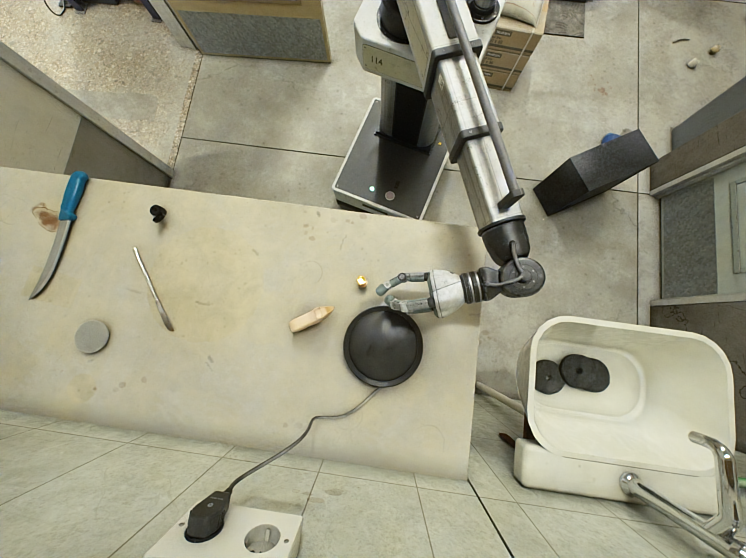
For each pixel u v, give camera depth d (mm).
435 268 619
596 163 1240
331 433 572
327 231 634
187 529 292
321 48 1573
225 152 1589
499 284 430
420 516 434
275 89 1644
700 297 1222
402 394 582
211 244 631
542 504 511
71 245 634
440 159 1301
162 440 551
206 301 613
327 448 568
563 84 1634
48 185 655
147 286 619
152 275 622
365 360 577
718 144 1232
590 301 1453
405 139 1279
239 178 1566
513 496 525
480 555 373
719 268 1212
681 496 550
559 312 1446
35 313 612
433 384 584
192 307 611
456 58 478
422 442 568
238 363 594
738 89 1276
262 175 1567
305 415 578
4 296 618
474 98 467
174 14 1498
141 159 1376
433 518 433
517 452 591
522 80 1640
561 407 706
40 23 1723
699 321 1214
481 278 454
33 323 609
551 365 715
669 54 1656
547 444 566
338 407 579
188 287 618
